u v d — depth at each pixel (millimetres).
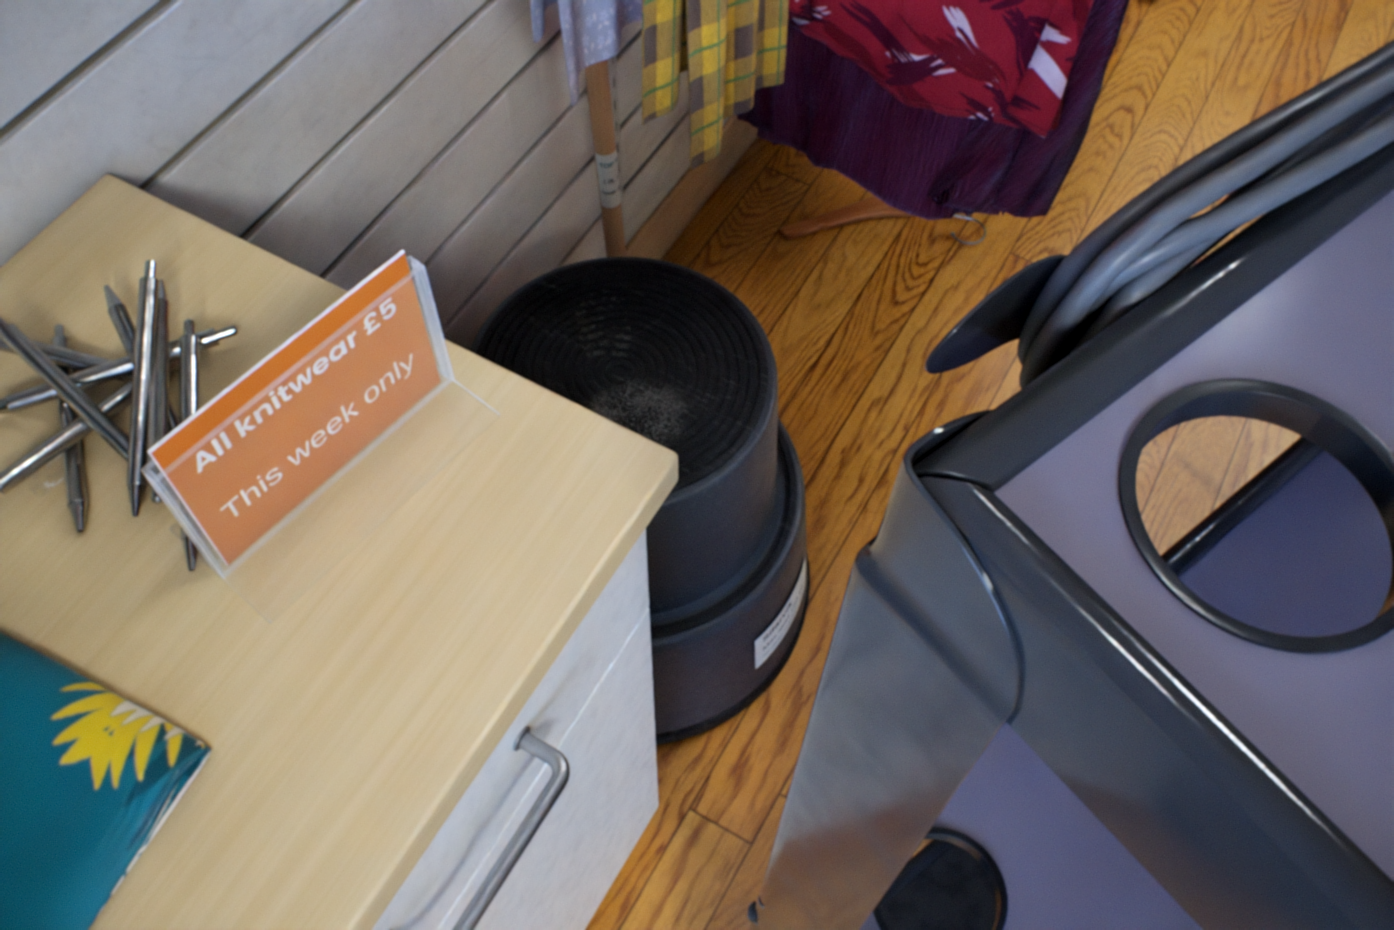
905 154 1285
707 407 1041
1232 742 224
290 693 561
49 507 612
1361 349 280
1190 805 231
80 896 505
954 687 281
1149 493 1489
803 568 1271
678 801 1280
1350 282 291
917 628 282
